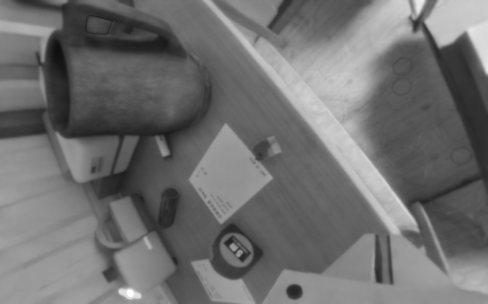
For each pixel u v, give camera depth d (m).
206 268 0.401
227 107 0.267
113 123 0.188
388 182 0.890
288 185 0.239
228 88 0.258
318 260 0.238
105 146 0.362
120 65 0.171
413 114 0.772
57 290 0.453
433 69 0.694
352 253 0.101
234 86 0.252
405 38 0.722
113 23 0.314
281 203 0.252
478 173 0.676
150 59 0.194
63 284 0.467
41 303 0.422
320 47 0.927
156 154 0.412
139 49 0.191
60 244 0.522
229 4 0.612
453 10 0.525
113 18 0.141
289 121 0.219
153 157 0.423
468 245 0.737
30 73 0.515
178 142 0.354
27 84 0.527
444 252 0.800
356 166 0.778
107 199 0.592
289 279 0.073
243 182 0.281
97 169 0.409
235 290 0.359
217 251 0.261
